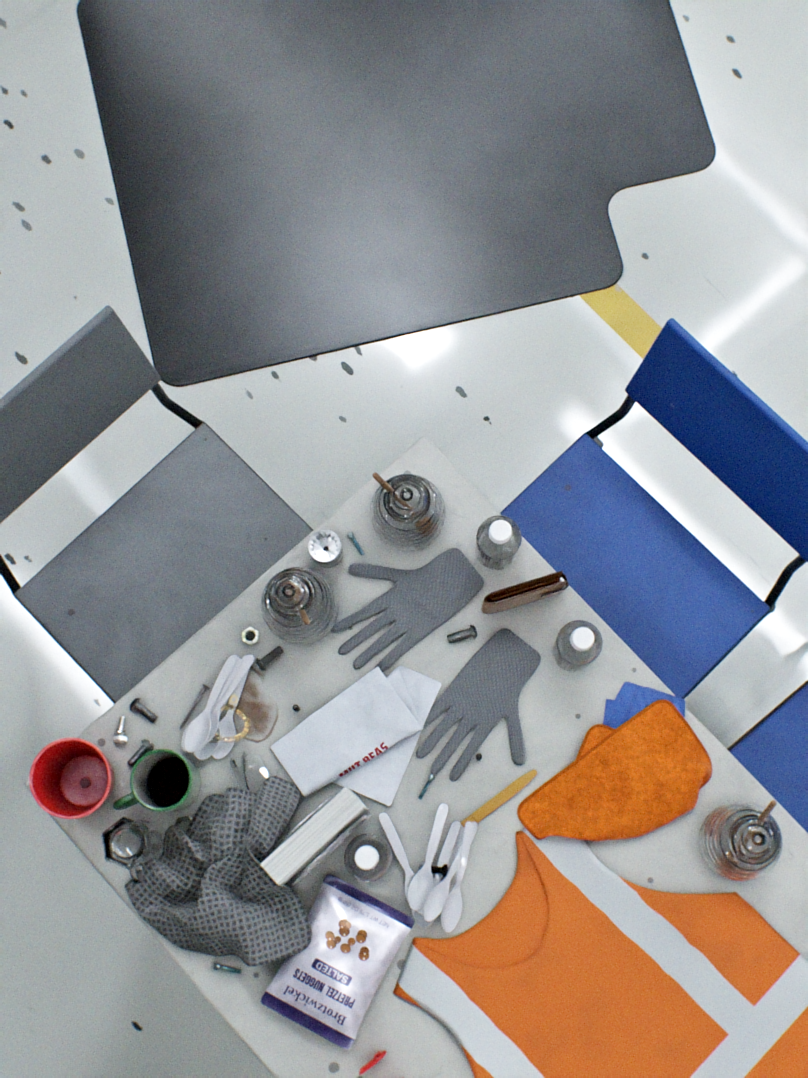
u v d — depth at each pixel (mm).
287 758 2028
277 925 1944
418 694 2050
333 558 2049
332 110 3054
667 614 2381
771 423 2090
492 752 2039
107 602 2387
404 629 2067
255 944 1913
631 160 3029
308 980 1931
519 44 3086
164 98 3060
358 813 1898
